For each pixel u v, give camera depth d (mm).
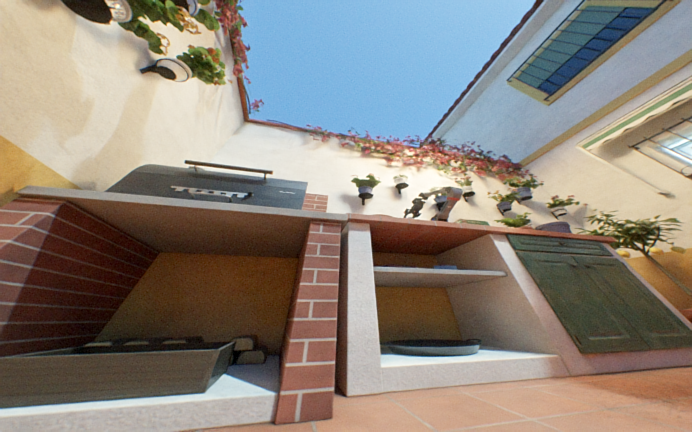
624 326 942
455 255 1443
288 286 1248
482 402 543
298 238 1044
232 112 2105
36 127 684
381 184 2174
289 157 2161
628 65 2349
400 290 1384
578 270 1139
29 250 616
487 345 1092
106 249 868
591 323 917
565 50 3016
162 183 838
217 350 548
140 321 989
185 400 450
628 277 1191
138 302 1038
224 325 1047
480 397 577
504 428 415
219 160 1899
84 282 805
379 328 1192
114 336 933
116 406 424
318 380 504
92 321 878
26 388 440
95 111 849
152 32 839
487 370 722
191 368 514
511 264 1088
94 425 401
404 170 2470
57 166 763
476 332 1168
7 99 609
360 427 427
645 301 1083
